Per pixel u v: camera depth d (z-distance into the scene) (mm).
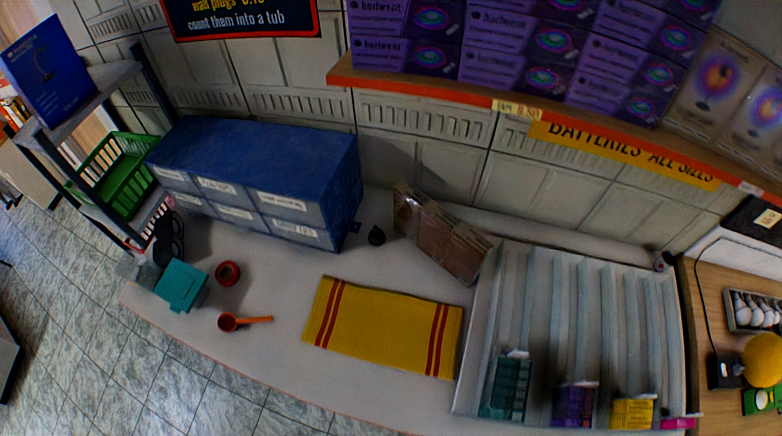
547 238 737
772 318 448
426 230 644
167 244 663
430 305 640
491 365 495
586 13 236
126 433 1038
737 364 416
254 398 1245
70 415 1011
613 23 232
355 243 740
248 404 1226
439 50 324
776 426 309
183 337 592
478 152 651
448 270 686
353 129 699
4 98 1079
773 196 250
